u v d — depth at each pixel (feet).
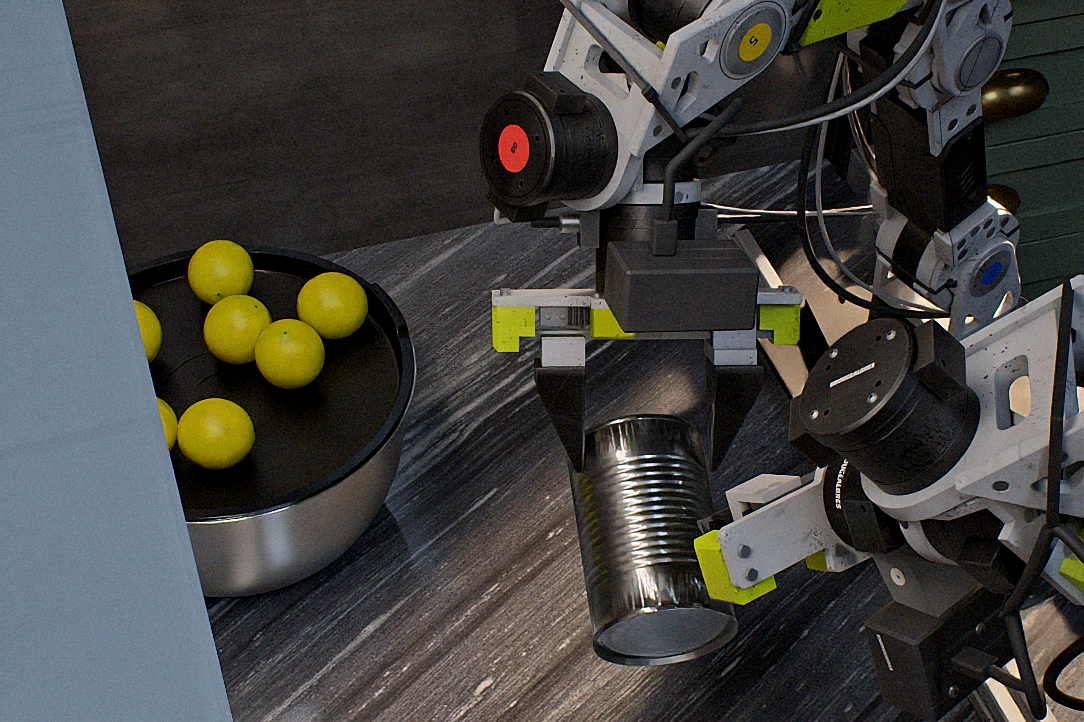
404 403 3.667
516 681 3.724
